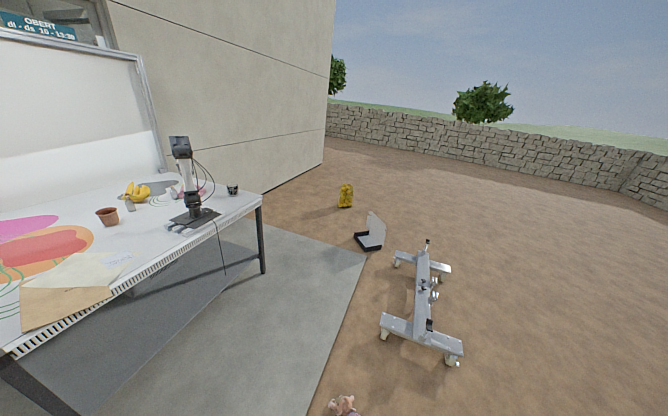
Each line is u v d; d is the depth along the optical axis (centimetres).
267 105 314.9
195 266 168.2
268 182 369.3
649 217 520.3
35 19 114.5
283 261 220.1
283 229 277.3
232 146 272.5
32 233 96.7
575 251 314.4
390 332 165.4
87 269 82.1
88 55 123.8
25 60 102.7
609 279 259.0
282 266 213.4
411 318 179.0
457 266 249.9
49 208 116.3
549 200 541.9
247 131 290.7
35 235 95.8
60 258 86.0
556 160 789.6
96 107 133.4
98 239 99.3
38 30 116.5
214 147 247.1
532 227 375.3
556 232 368.3
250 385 121.1
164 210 129.9
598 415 126.5
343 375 134.4
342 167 574.2
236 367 128.5
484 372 144.6
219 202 147.8
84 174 135.6
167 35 172.1
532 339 171.6
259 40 266.5
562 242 336.3
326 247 250.2
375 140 988.1
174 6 170.8
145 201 136.7
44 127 114.4
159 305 134.1
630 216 507.4
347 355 146.0
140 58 146.4
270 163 360.6
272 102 323.8
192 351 133.0
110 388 93.5
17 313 64.0
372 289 203.7
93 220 111.9
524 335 174.4
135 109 154.3
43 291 71.1
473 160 889.1
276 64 308.8
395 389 130.3
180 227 111.8
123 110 147.5
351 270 220.4
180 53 185.4
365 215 340.1
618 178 749.8
